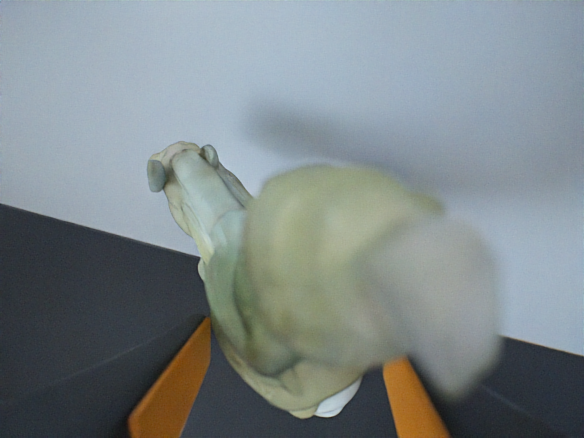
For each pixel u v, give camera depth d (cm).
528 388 26.0
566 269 18.3
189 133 16.9
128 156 19.8
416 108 12.6
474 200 15.8
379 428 24.6
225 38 12.2
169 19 12.1
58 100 17.2
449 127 12.9
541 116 11.6
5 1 13.1
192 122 16.2
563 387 26.0
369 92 12.5
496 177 14.3
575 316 22.2
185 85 14.4
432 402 6.4
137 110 16.4
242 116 15.1
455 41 10.3
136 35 13.0
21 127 20.1
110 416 5.4
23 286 28.2
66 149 20.9
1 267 28.9
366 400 25.4
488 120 12.2
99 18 12.7
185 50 13.0
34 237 30.1
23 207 30.8
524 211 15.5
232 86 13.9
